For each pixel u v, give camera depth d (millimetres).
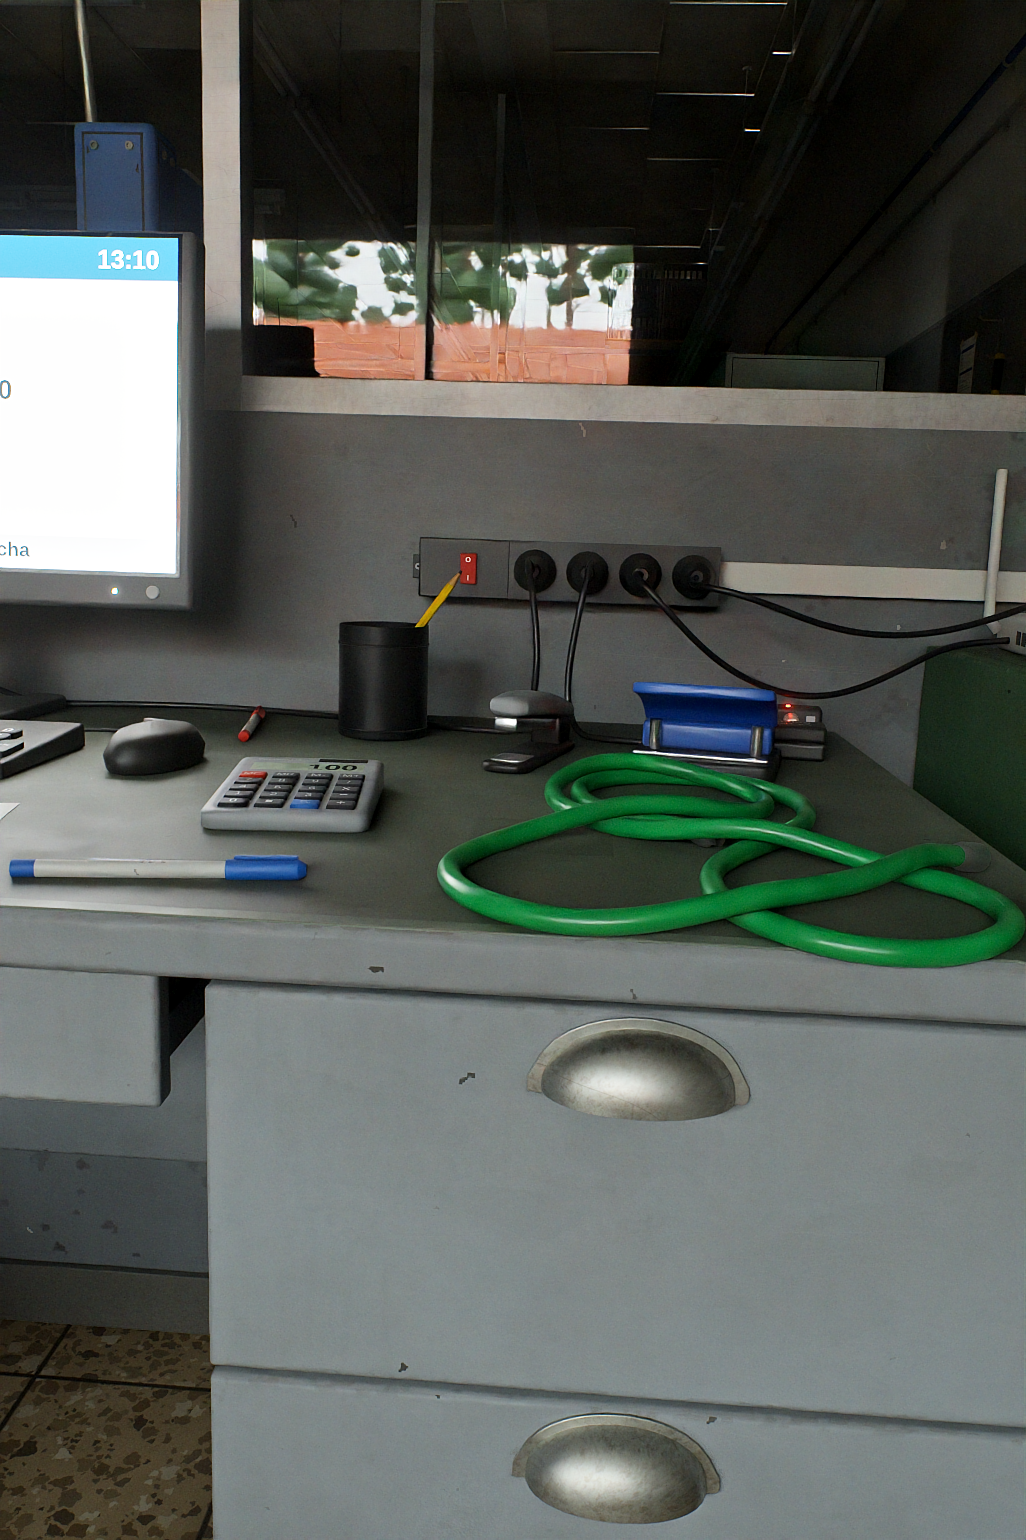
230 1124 577
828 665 1216
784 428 1177
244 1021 566
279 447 1215
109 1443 1223
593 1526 603
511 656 1237
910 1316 570
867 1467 586
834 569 1183
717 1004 528
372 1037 563
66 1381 1311
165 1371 1332
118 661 1267
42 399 1044
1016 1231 558
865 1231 563
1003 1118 549
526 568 1092
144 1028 571
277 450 1216
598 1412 591
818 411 1206
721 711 949
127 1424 1250
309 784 760
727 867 628
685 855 681
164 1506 1146
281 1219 584
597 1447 579
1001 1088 546
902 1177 557
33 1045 576
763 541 1198
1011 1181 554
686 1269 573
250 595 1245
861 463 1178
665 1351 582
